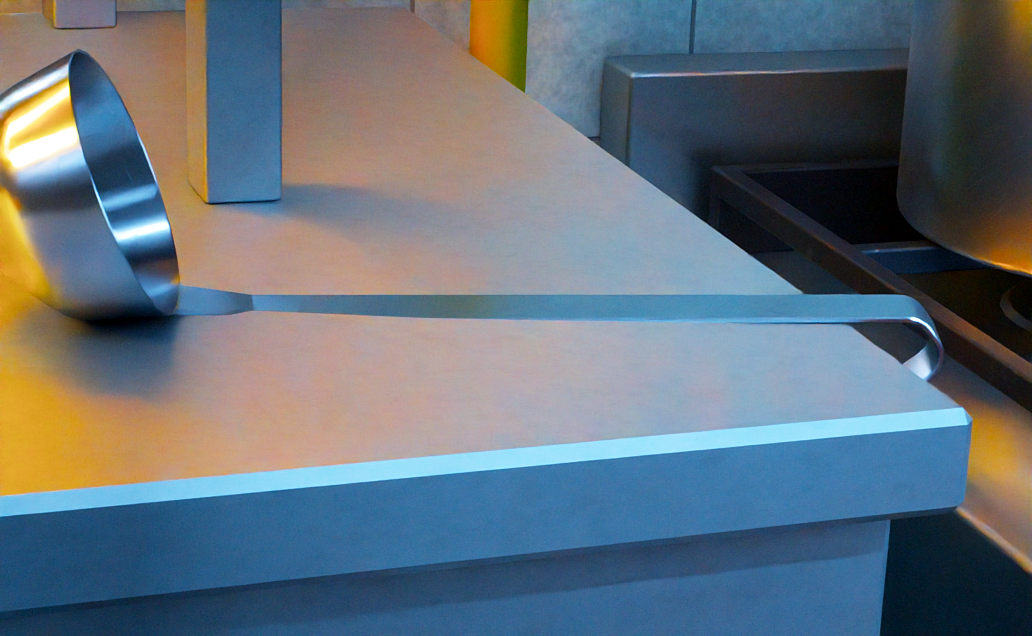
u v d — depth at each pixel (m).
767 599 0.830
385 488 0.729
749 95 1.357
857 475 0.797
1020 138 1.184
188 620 0.746
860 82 1.383
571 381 0.802
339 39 1.195
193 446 0.729
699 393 0.801
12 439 0.723
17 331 0.803
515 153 1.039
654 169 1.350
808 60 1.382
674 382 0.809
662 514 0.772
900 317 0.877
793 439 0.782
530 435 0.757
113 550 0.701
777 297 0.880
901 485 0.805
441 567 0.750
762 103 1.362
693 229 0.962
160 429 0.738
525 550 0.756
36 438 0.725
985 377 1.111
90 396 0.758
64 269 0.780
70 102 0.771
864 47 1.423
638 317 0.860
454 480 0.738
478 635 0.789
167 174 0.973
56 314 0.820
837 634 0.847
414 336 0.828
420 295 0.857
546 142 1.058
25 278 0.789
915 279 1.345
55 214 0.771
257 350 0.805
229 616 0.751
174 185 0.960
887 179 1.381
